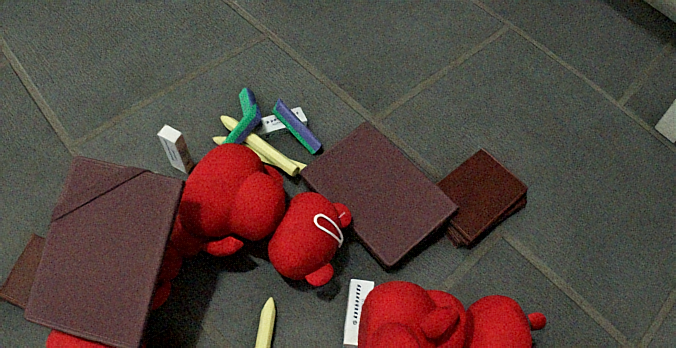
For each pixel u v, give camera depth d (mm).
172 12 753
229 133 637
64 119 632
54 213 416
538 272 561
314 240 482
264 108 662
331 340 507
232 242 493
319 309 524
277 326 511
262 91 677
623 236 593
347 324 503
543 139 667
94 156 605
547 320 530
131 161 605
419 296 431
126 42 714
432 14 789
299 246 479
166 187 436
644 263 574
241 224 487
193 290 525
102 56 696
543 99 707
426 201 560
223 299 522
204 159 496
